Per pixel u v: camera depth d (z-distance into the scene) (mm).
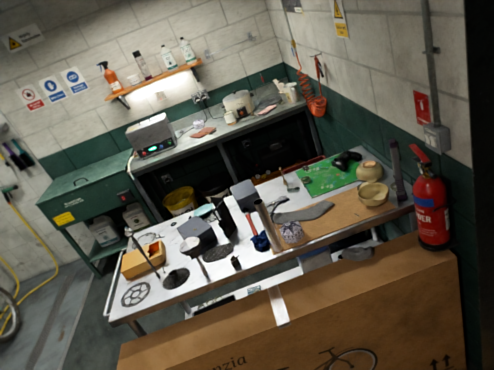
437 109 1111
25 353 2851
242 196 1824
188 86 3213
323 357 1464
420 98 1212
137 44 2990
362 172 1690
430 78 1065
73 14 2818
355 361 1511
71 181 3103
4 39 2818
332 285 1404
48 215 2987
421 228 1339
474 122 1012
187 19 2963
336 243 2450
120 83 2991
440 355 1591
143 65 2910
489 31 897
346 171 1828
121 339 2621
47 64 2950
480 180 1112
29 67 2940
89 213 3039
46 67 2960
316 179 1862
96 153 3357
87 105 3148
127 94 3159
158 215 3110
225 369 1400
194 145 2851
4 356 2909
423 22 989
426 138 1186
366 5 1330
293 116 3503
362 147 1990
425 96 1177
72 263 3811
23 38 2836
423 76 1147
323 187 1776
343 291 1362
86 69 3015
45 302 3363
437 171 1304
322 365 1487
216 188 3117
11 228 3554
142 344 1484
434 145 1155
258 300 1470
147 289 1578
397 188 1483
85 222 3560
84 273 3559
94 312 2991
